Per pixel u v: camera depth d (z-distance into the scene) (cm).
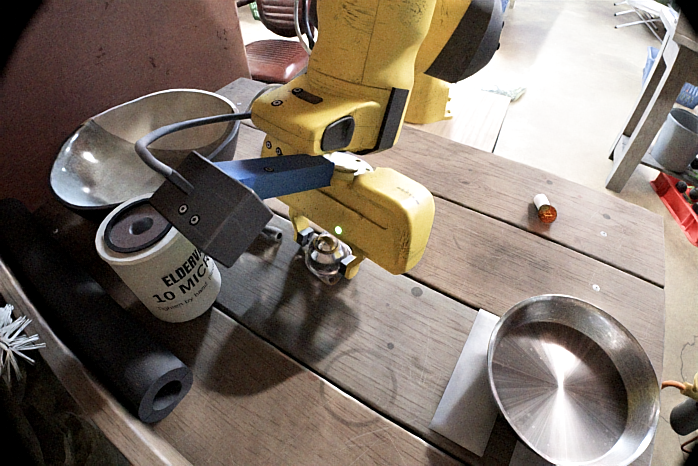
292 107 23.3
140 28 52.9
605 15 413.5
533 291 36.0
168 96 48.1
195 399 29.0
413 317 34.2
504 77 262.9
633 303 34.6
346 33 22.8
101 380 27.3
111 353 26.5
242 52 74.1
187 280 29.4
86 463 48.3
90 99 50.8
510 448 26.2
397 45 23.3
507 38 323.9
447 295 36.2
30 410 42.4
